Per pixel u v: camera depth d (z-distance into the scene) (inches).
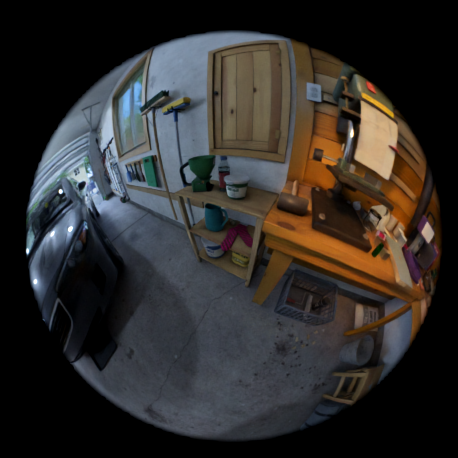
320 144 15.56
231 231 36.14
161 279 43.70
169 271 46.71
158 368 18.68
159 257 51.65
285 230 12.02
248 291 41.72
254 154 23.96
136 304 34.28
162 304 36.29
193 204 45.84
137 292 38.00
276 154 21.68
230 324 33.19
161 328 29.81
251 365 22.97
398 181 7.32
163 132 29.66
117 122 35.98
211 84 13.76
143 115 25.26
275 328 31.54
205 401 12.07
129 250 53.67
